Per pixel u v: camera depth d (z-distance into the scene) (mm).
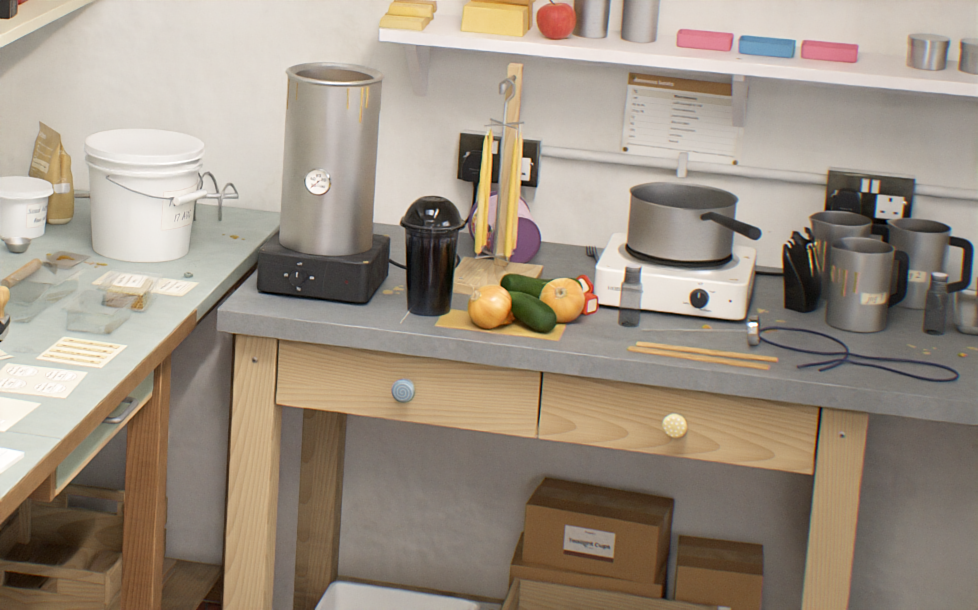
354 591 4598
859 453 3970
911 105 4449
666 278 4226
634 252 4317
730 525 4698
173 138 4503
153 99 4827
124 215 4404
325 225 4229
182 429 4956
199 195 4433
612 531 4557
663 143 4578
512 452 4783
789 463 4004
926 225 4402
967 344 4161
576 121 4615
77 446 3757
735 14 4497
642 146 4589
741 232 4078
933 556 4607
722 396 4011
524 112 4638
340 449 4811
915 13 4414
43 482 3661
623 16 4459
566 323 4175
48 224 4643
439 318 4172
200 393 4930
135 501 4207
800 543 4669
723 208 4258
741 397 4003
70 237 4563
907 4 4414
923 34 4354
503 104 4645
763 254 4575
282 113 4763
